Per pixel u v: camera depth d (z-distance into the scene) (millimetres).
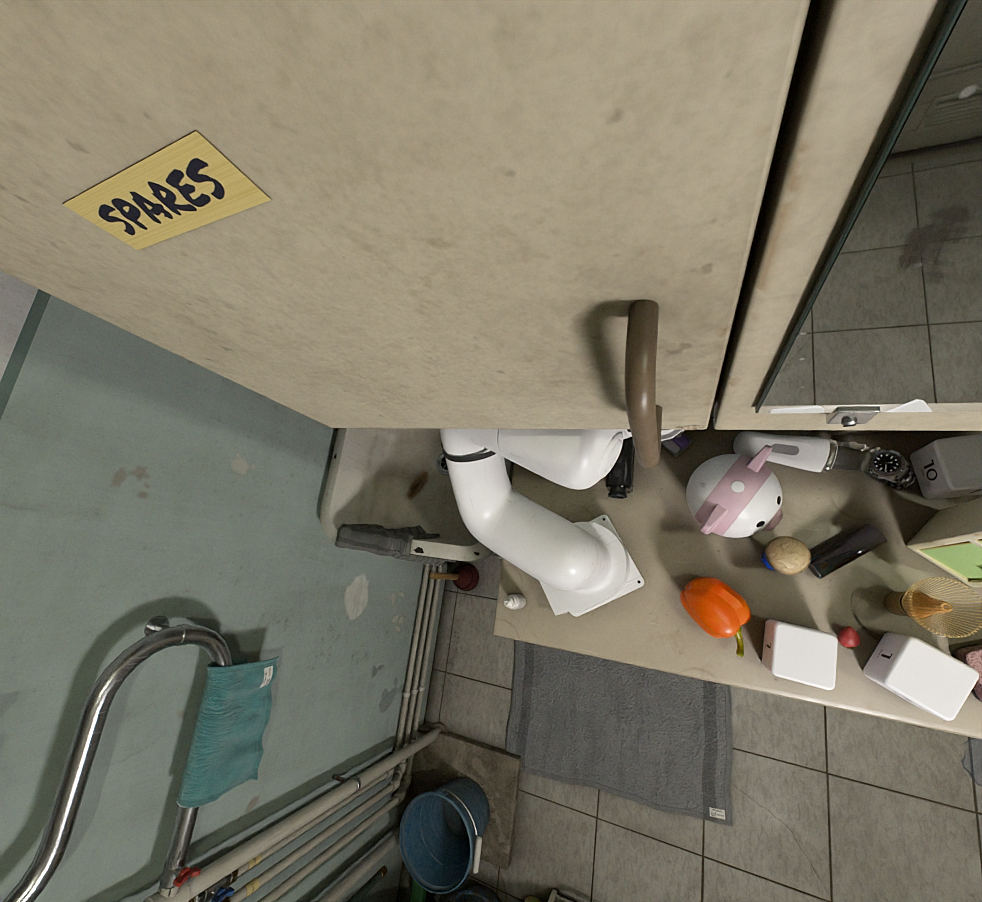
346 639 1244
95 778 704
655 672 1404
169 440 788
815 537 621
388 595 1422
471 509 502
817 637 539
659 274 136
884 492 604
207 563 861
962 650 525
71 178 131
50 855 588
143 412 748
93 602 693
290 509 1044
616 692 1433
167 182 126
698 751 1309
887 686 509
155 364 762
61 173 129
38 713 637
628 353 148
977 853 1055
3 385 591
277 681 1028
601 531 664
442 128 99
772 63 79
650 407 152
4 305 589
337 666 1214
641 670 1420
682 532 689
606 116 92
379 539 995
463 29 80
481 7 77
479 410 282
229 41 88
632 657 671
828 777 1192
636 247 126
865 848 1129
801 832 1183
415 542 962
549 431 327
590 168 104
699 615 594
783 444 627
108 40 91
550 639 724
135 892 765
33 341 617
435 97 93
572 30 78
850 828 1149
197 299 191
